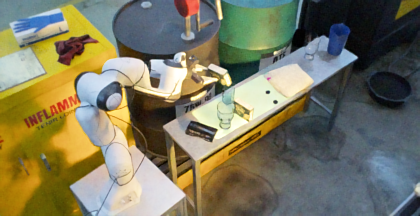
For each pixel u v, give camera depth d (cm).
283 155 289.8
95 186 205.7
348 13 324.6
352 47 337.8
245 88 234.5
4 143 185.1
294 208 261.8
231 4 233.8
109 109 152.5
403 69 350.6
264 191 270.2
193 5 194.2
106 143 166.3
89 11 407.2
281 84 232.1
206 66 223.7
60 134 204.1
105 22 394.7
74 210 248.0
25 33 190.1
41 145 200.3
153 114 239.5
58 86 186.1
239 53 257.7
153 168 213.1
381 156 289.0
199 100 237.5
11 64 184.6
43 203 226.2
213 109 223.6
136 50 205.8
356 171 280.6
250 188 271.7
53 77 181.2
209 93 241.7
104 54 192.0
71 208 244.9
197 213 241.8
